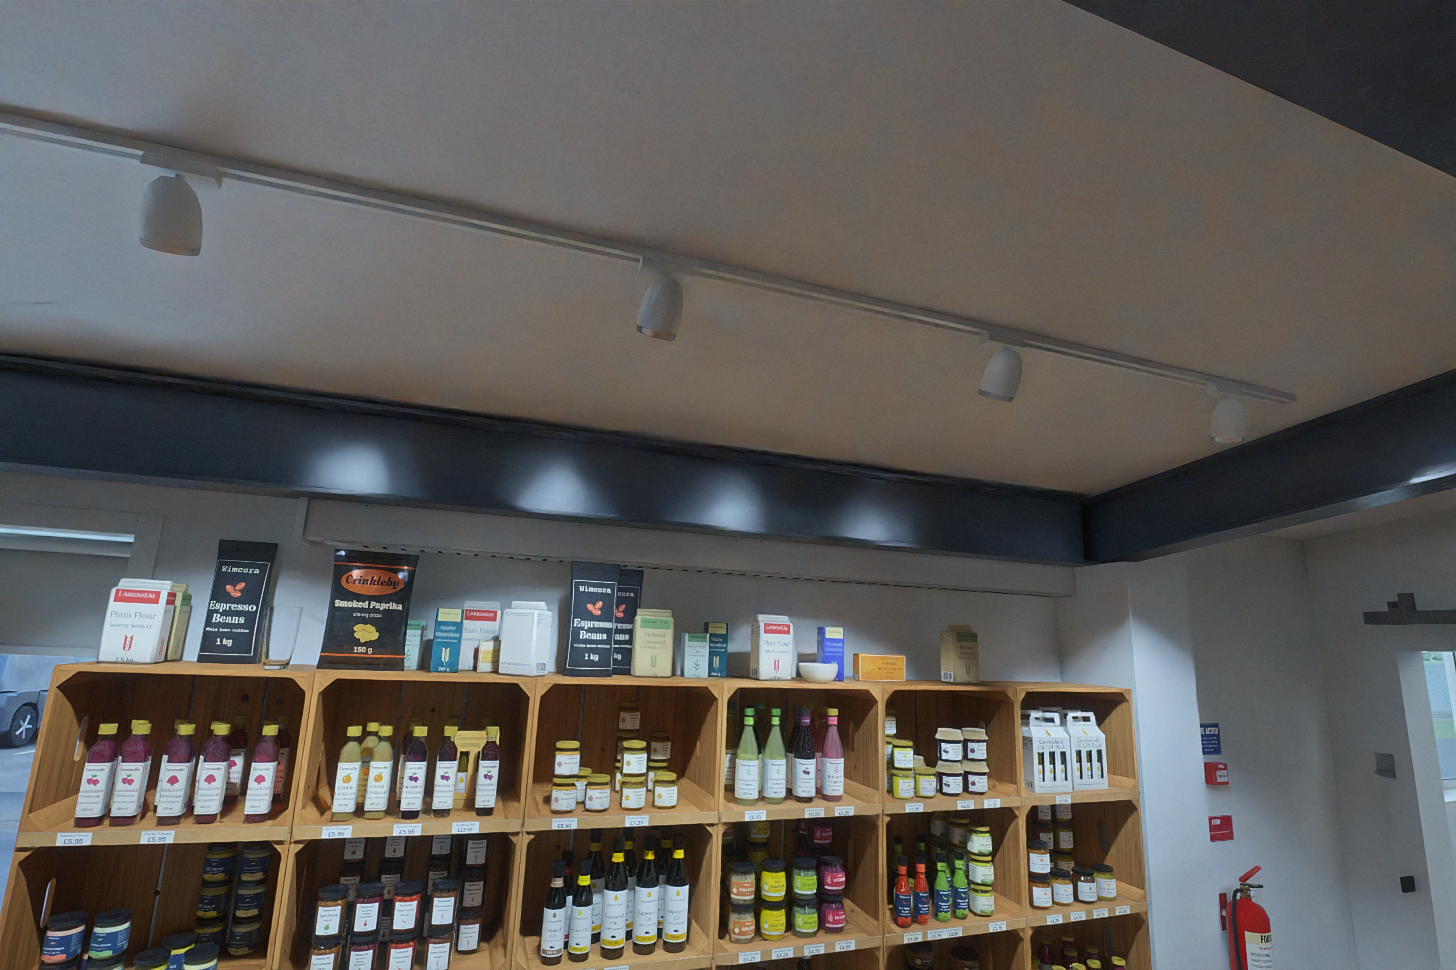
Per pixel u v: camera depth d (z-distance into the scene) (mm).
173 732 1733
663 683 1856
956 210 1167
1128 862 2305
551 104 966
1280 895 2875
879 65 904
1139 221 1187
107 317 1488
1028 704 2612
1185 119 979
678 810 1828
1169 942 2233
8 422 1638
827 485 2357
